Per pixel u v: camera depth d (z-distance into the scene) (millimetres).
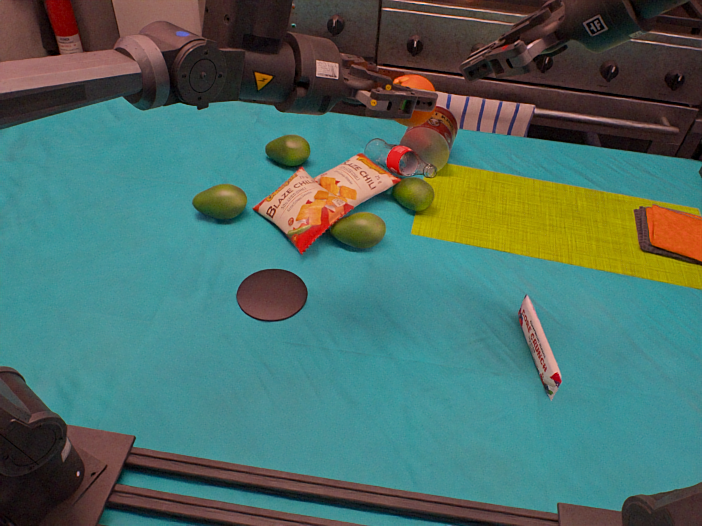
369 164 998
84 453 608
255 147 1100
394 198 1013
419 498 607
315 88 531
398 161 984
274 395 710
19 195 954
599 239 965
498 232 961
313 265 879
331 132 1156
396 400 716
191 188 996
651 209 1013
